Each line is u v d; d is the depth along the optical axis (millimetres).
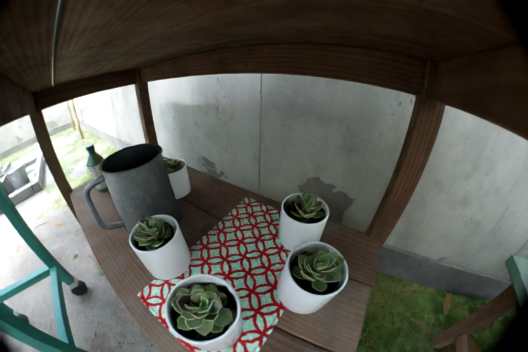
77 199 487
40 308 306
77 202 473
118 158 373
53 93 382
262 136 637
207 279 232
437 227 394
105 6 79
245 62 393
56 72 219
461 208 328
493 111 67
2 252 403
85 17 81
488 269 276
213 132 766
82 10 69
